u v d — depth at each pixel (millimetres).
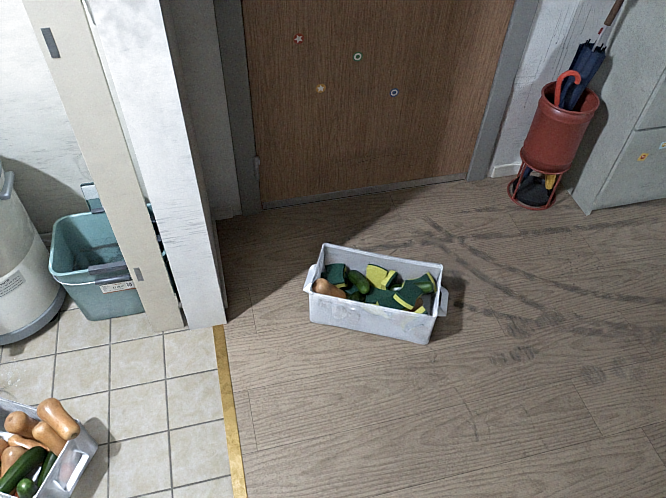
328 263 1917
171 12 1503
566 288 1946
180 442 1546
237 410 1613
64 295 1813
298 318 1831
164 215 1393
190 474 1489
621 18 1833
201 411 1608
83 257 1852
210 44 1598
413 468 1518
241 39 1597
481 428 1599
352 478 1495
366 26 1679
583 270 2003
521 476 1511
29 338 1750
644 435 1598
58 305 1776
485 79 1941
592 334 1823
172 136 1225
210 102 1740
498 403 1652
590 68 1850
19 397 1618
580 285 1957
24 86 1555
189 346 1749
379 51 1755
